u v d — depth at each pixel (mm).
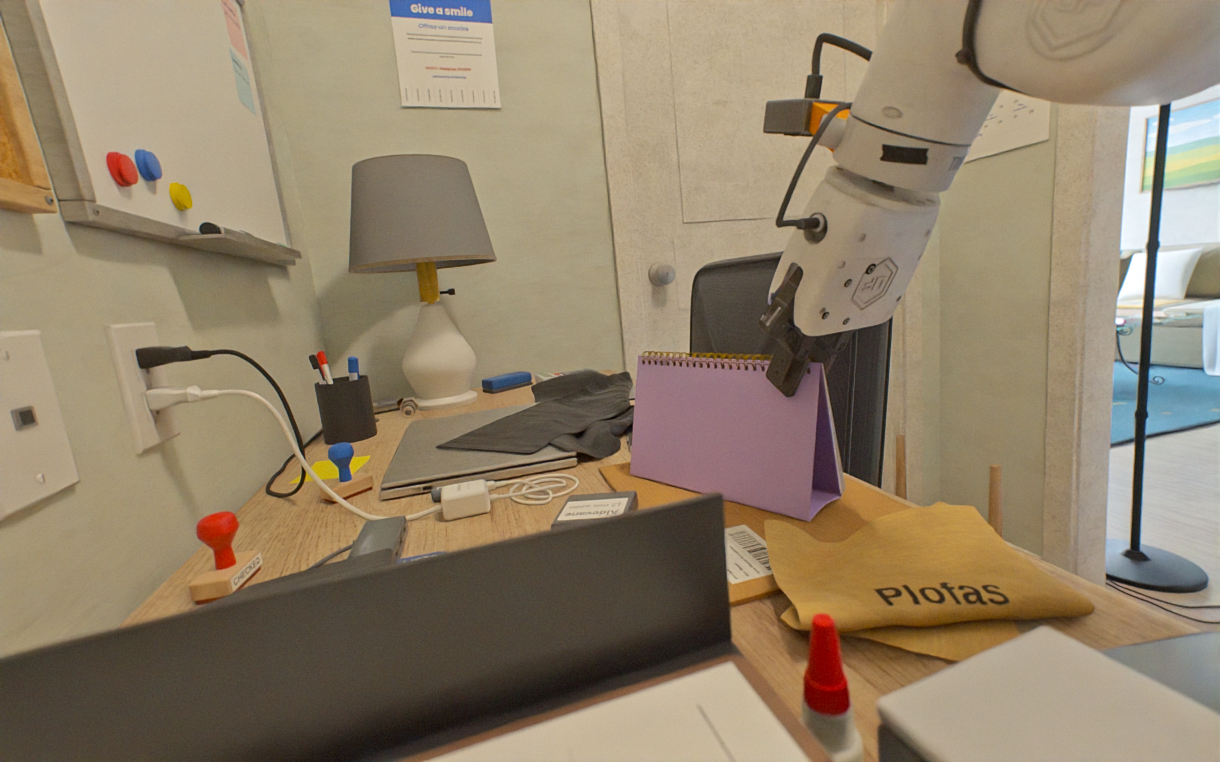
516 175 1294
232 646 159
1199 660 226
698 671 194
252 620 160
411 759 169
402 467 645
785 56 1526
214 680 159
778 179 1568
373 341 1248
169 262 586
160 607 418
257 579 446
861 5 1572
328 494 600
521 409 901
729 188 1527
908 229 361
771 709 174
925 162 319
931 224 375
